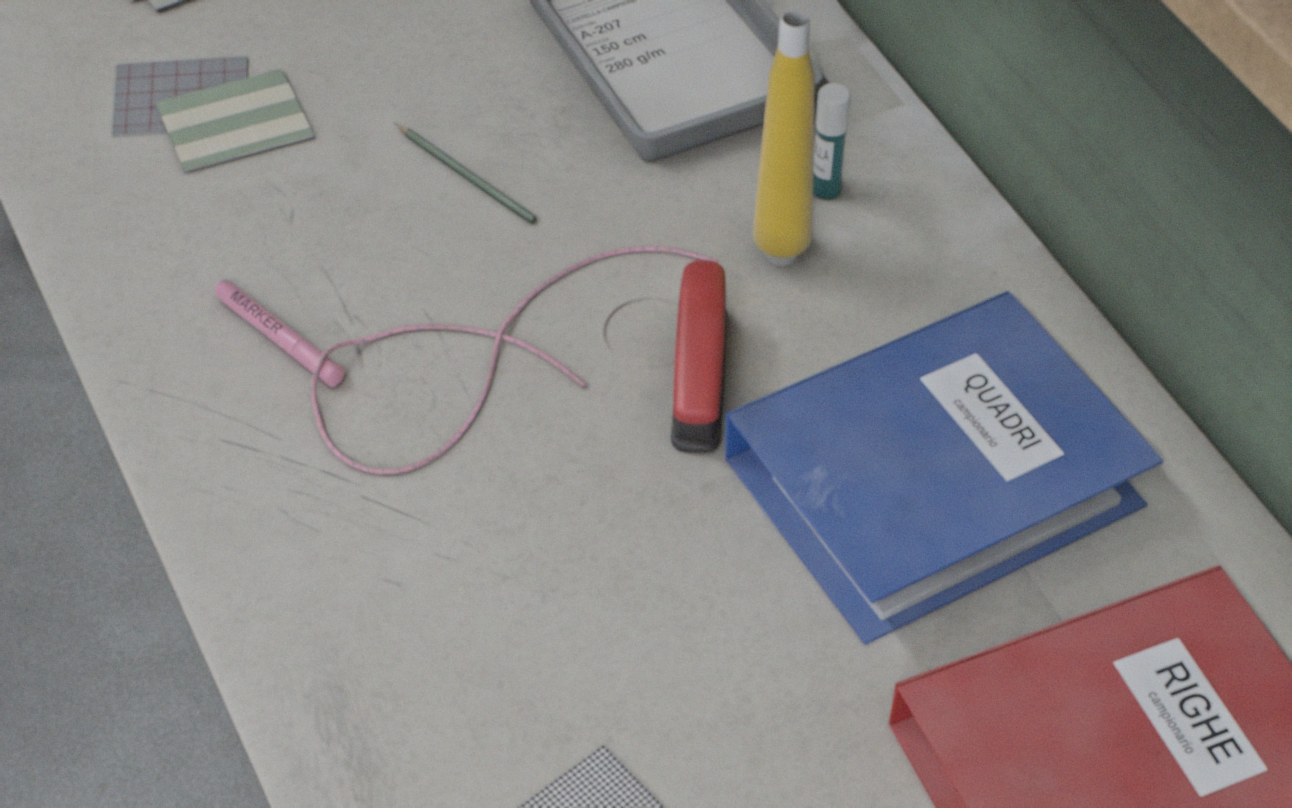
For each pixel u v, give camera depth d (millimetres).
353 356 1283
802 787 1109
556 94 1437
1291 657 1173
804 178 1267
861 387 1216
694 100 1428
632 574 1190
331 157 1390
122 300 1304
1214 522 1230
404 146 1400
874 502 1164
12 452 2379
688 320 1235
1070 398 1217
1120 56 1191
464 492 1221
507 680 1143
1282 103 686
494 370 1281
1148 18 1147
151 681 2198
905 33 1440
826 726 1133
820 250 1355
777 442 1188
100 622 2241
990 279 1345
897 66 1474
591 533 1207
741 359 1294
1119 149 1235
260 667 1142
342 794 1095
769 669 1154
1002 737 1073
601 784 1103
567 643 1159
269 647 1150
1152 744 1074
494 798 1097
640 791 1101
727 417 1203
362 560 1189
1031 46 1282
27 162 1376
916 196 1389
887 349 1235
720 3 1492
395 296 1315
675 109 1421
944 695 1087
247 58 1448
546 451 1243
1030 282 1345
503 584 1182
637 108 1421
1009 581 1197
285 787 1096
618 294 1324
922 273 1346
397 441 1243
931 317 1322
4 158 1378
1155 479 1248
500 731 1123
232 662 1143
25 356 2468
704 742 1123
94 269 1319
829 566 1195
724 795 1104
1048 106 1294
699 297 1243
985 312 1257
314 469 1228
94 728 2161
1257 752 1073
